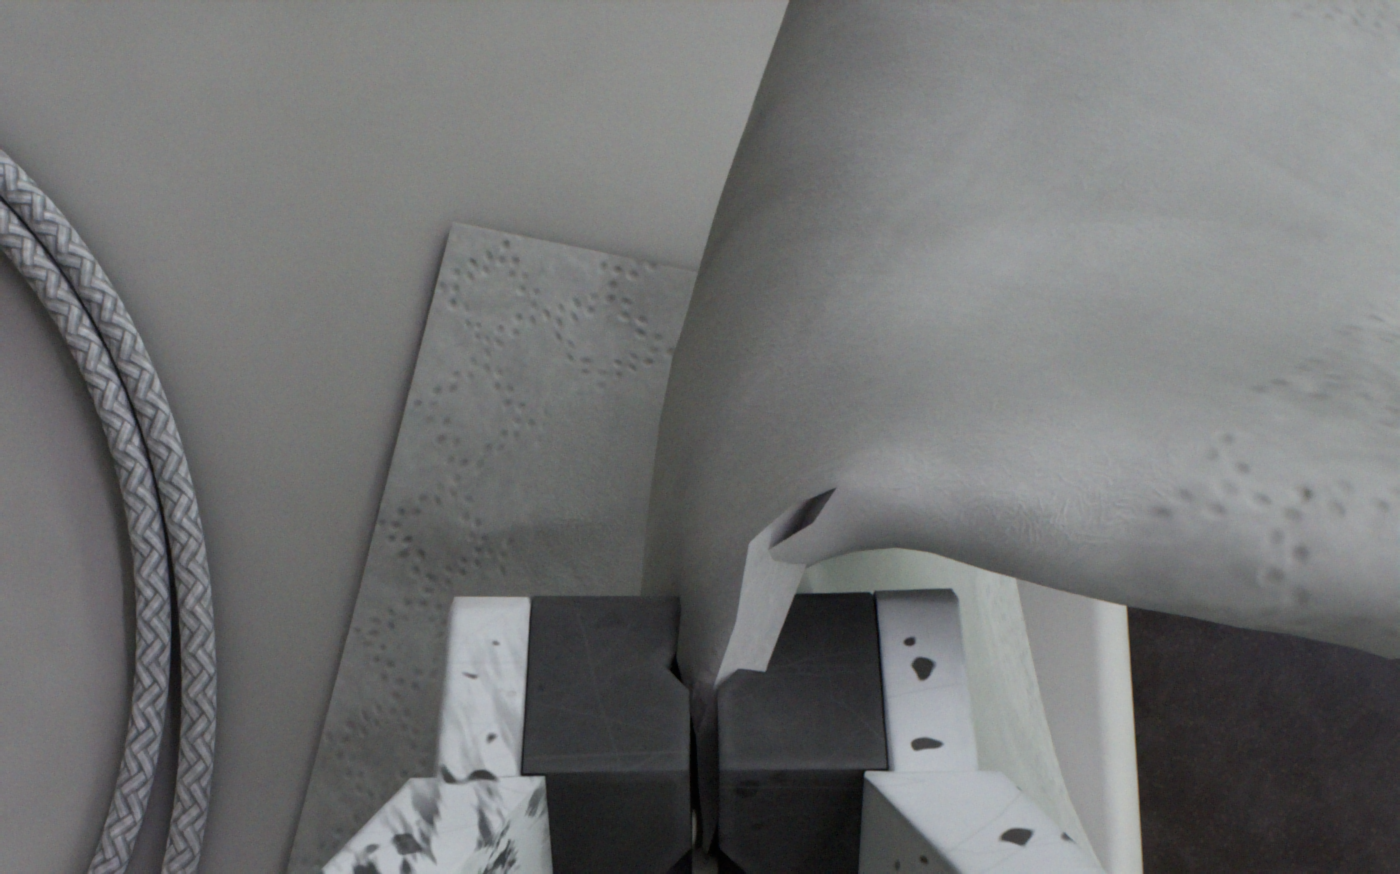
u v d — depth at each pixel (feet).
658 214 1.054
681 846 0.464
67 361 1.108
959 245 0.519
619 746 0.453
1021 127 0.556
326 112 1.083
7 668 1.115
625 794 0.453
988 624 0.893
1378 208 0.554
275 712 1.090
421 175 1.075
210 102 1.094
